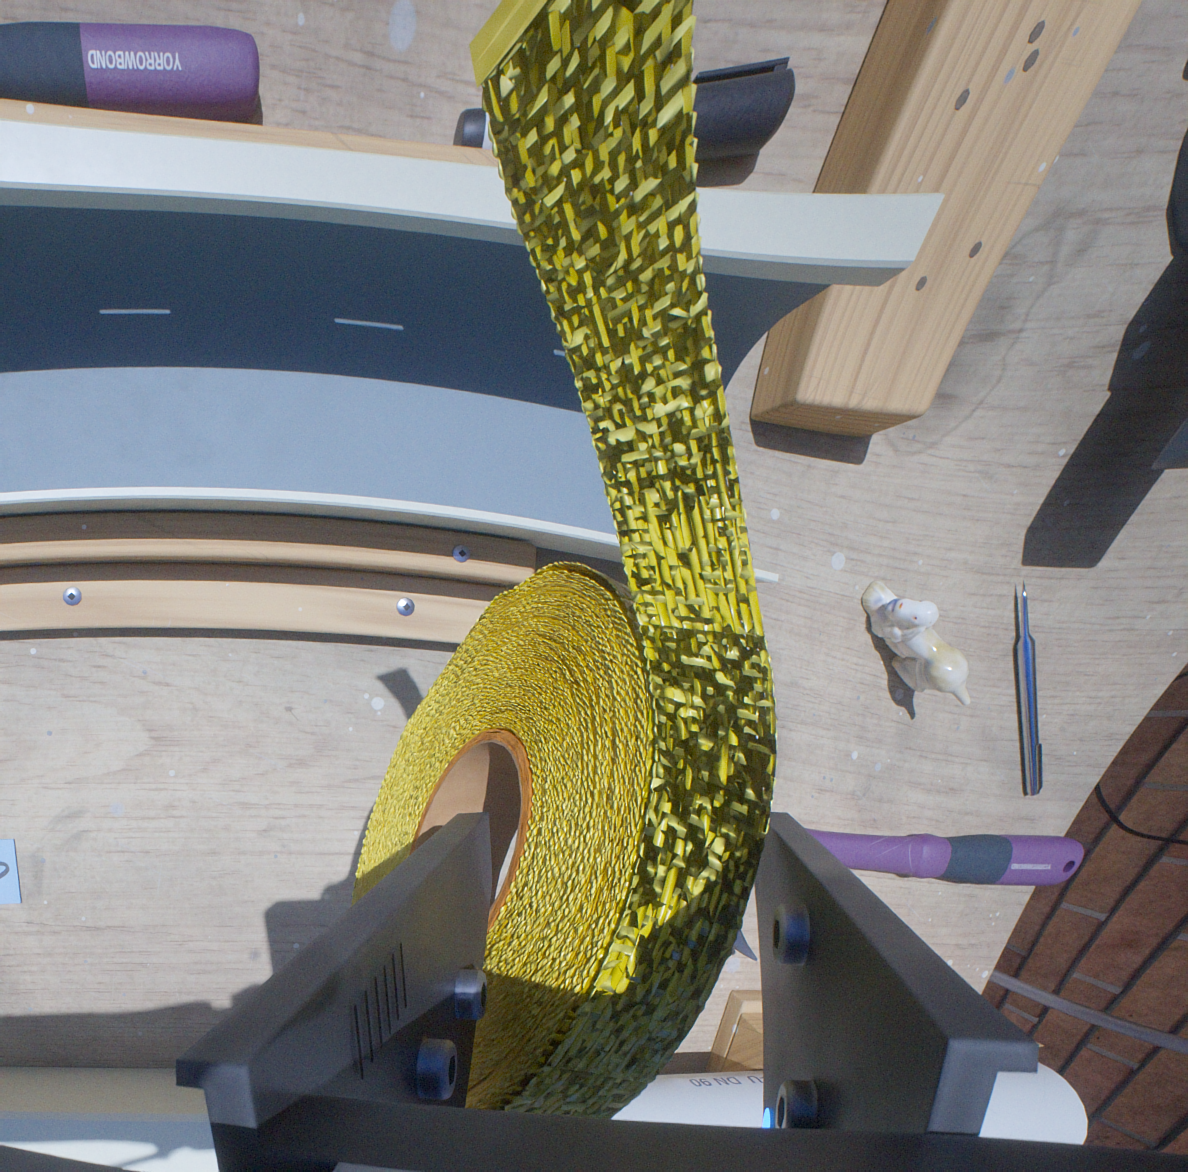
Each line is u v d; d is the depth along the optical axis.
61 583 0.322
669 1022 0.088
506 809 0.140
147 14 0.233
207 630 0.352
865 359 0.266
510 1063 0.098
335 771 0.387
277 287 0.252
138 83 0.229
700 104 0.240
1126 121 0.267
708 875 0.082
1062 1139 0.401
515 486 0.308
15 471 0.296
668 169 0.067
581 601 0.100
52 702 0.363
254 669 0.362
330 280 0.248
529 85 0.066
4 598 0.323
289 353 0.277
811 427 0.299
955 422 0.306
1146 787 1.092
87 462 0.297
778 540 0.331
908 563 0.336
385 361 0.279
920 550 0.333
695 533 0.082
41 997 0.437
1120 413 0.310
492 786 0.136
